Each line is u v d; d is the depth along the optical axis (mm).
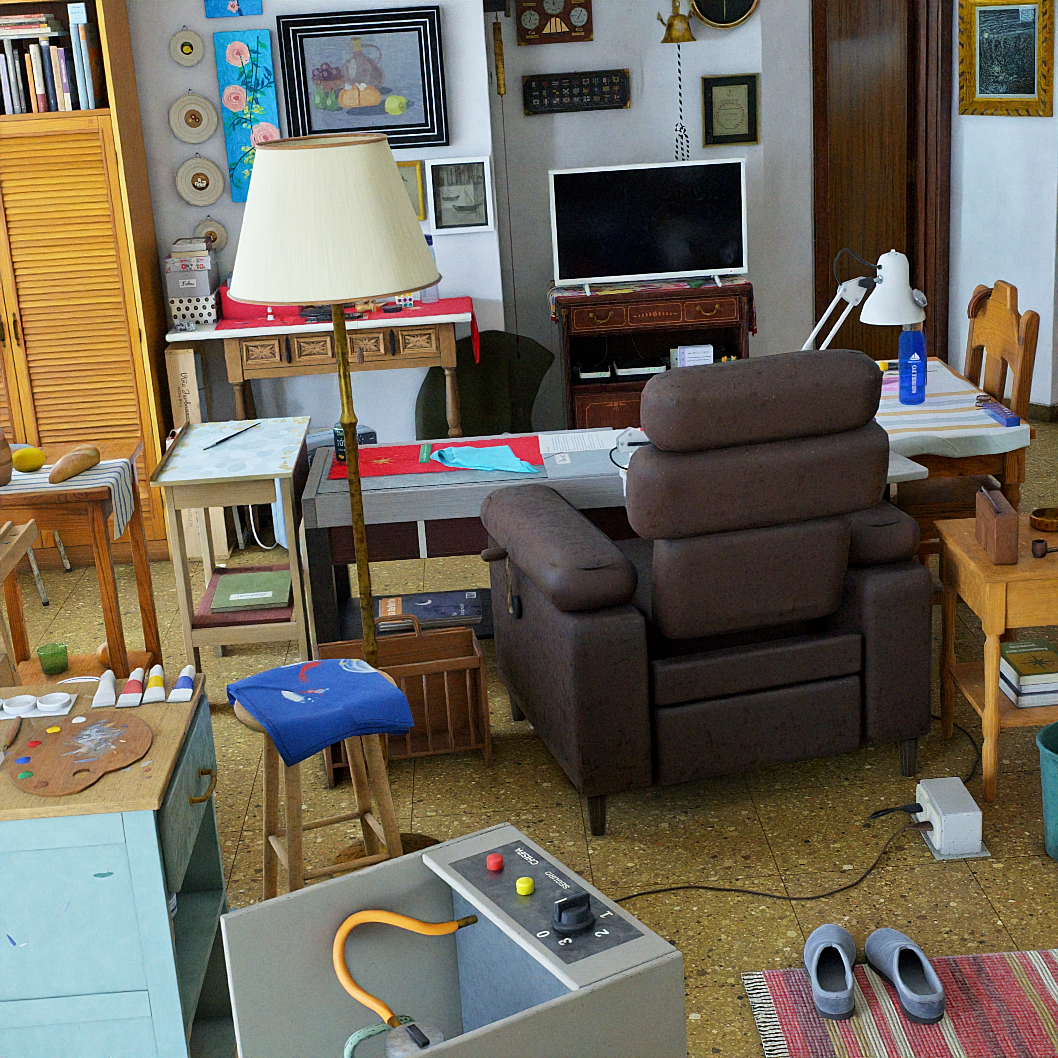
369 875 2216
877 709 3900
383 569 5746
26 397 5780
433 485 4502
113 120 5520
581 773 3750
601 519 4534
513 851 2238
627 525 4542
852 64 7399
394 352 5882
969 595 3874
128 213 5611
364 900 2221
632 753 3756
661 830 3833
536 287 6732
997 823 3769
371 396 6283
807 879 3584
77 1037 2533
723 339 6771
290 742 3125
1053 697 3879
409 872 2247
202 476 4380
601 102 6520
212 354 6208
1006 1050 2966
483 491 4470
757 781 4040
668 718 3757
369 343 5879
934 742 4187
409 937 2272
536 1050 1895
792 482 3594
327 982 2221
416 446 4900
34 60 5461
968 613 5017
